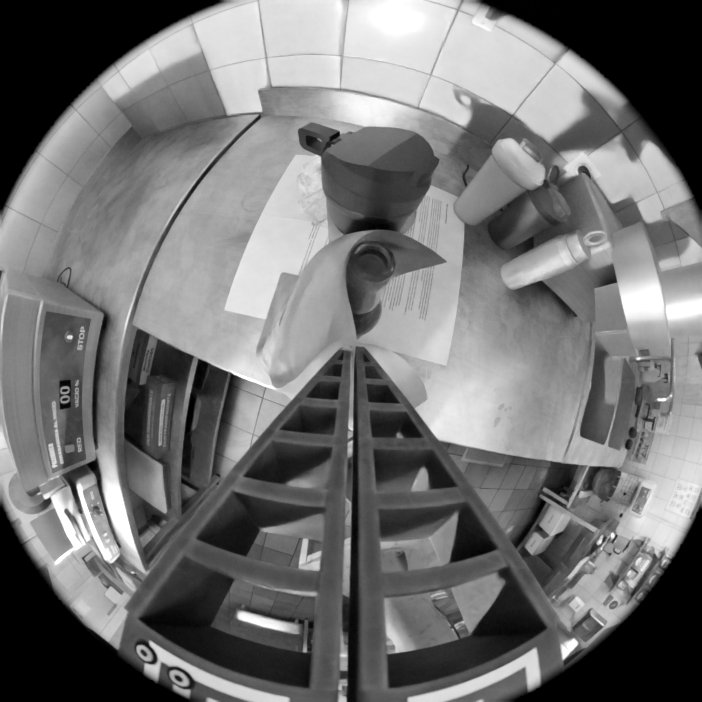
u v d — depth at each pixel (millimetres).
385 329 340
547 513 1182
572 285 290
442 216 351
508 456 1346
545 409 376
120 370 303
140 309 300
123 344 300
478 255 359
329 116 320
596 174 138
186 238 309
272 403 1202
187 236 309
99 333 264
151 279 302
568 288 306
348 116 314
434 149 353
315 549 1216
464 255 355
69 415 180
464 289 354
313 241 330
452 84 158
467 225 358
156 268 303
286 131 324
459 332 353
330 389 71
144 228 295
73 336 184
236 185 317
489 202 265
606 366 526
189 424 969
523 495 1380
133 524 304
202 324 315
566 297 336
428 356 346
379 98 243
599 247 165
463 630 468
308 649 854
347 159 101
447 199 353
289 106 287
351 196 123
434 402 349
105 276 283
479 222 337
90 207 247
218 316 318
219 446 1168
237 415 1182
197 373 977
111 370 290
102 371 286
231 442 1177
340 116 317
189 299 312
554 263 227
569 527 1055
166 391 579
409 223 291
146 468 565
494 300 361
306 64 161
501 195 235
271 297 325
